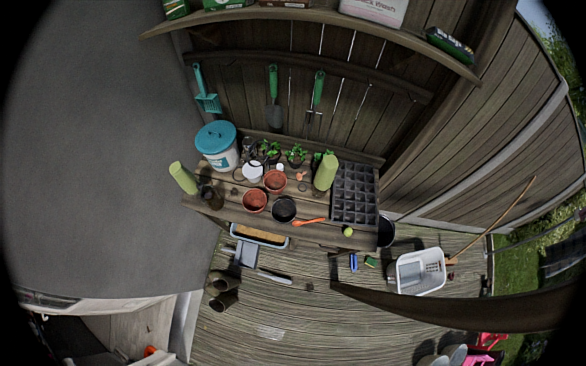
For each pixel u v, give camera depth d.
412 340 1.009
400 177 1.008
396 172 0.820
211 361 0.889
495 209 0.989
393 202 1.319
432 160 0.797
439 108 0.449
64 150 0.194
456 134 0.598
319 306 1.229
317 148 0.890
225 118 0.894
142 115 0.485
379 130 0.743
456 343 0.871
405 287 1.284
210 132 0.732
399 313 0.409
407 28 0.339
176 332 0.970
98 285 0.297
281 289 1.288
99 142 0.324
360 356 0.984
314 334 1.106
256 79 0.648
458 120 0.536
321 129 0.831
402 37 0.244
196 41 0.500
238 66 0.601
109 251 0.385
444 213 1.288
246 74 0.631
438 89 0.445
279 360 0.970
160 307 1.062
